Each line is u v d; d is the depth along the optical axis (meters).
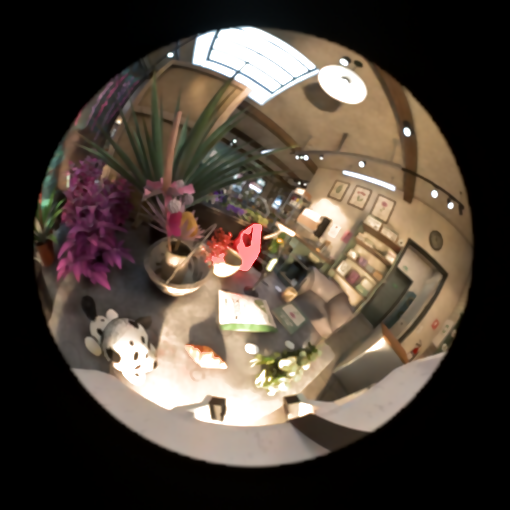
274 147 3.390
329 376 0.836
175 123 0.158
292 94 0.990
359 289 1.492
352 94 0.256
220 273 0.623
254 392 0.226
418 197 0.871
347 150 1.609
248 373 0.286
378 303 2.925
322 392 0.623
